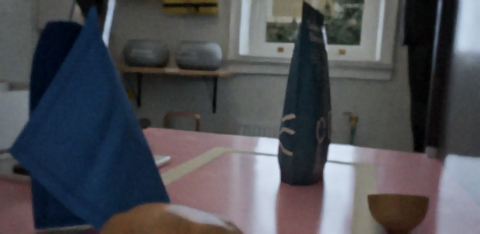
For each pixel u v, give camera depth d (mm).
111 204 320
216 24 2840
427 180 648
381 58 2603
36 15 2514
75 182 317
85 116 323
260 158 746
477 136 560
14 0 2340
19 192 493
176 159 705
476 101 579
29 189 506
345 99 2691
